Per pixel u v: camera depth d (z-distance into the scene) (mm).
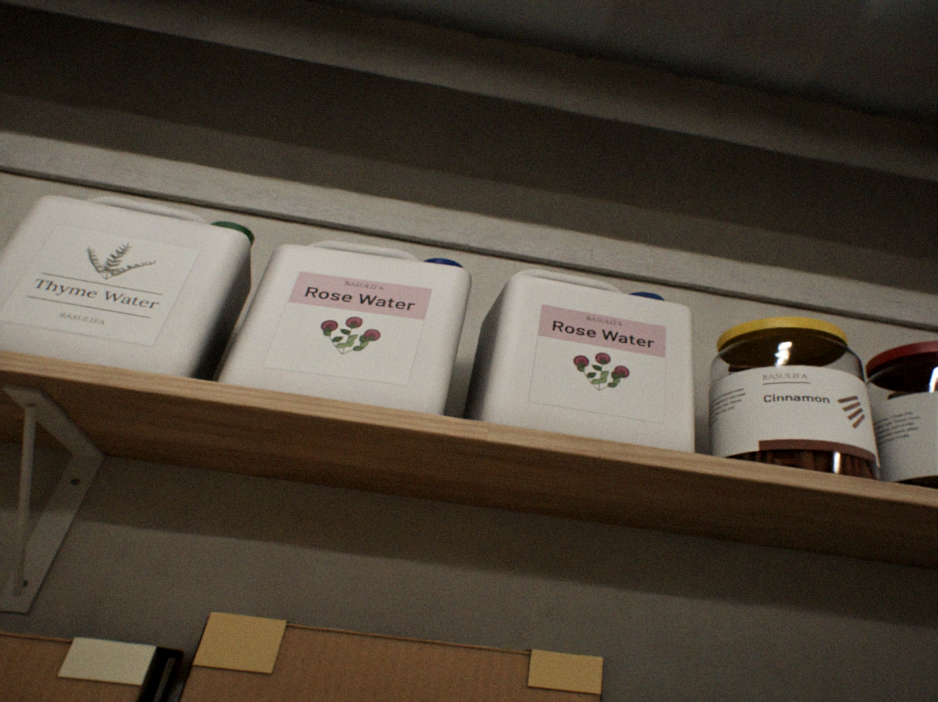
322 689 482
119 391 560
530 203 1058
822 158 1229
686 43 851
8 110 989
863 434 704
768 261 1075
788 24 819
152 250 676
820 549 809
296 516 756
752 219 1118
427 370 658
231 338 856
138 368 612
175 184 950
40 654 467
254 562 724
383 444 616
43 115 994
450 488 730
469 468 656
